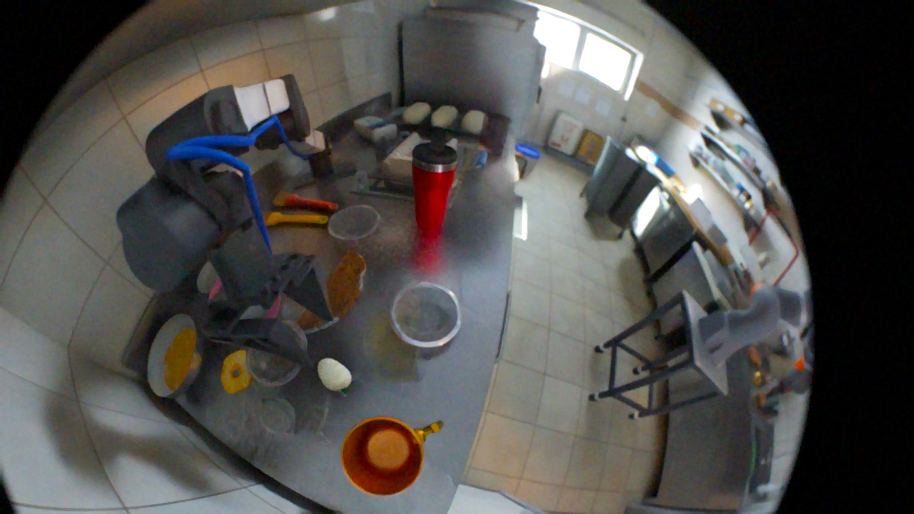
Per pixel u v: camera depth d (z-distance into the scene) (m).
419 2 0.404
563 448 1.022
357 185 0.538
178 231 0.087
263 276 0.194
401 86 0.901
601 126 1.578
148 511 0.092
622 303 1.352
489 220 0.478
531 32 0.452
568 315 1.328
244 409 0.338
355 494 0.288
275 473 0.299
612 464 0.931
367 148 0.648
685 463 0.544
